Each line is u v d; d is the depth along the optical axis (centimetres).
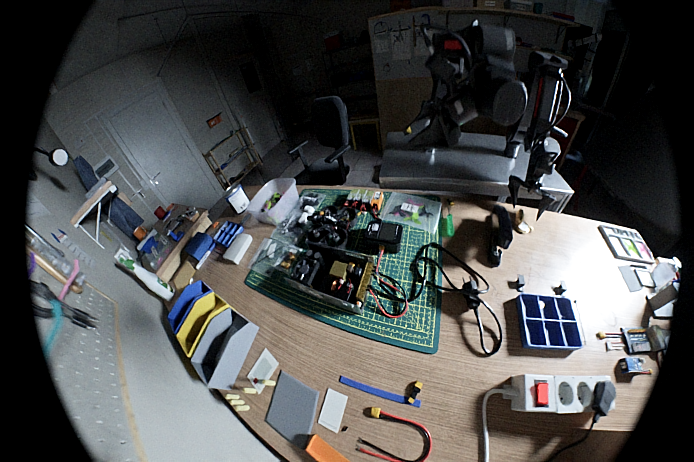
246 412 26.2
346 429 23.2
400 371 28.4
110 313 17.2
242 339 33.8
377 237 45.6
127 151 123.2
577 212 105.6
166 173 182.1
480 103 21.7
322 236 55.0
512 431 15.9
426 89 159.1
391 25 126.1
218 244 66.1
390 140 84.5
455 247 42.6
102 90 75.4
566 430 11.5
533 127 37.3
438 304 34.6
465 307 32.7
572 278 26.5
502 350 24.9
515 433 15.5
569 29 91.6
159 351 26.0
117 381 9.5
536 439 13.3
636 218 64.6
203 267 58.7
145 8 59.2
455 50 25.8
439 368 26.9
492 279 34.5
